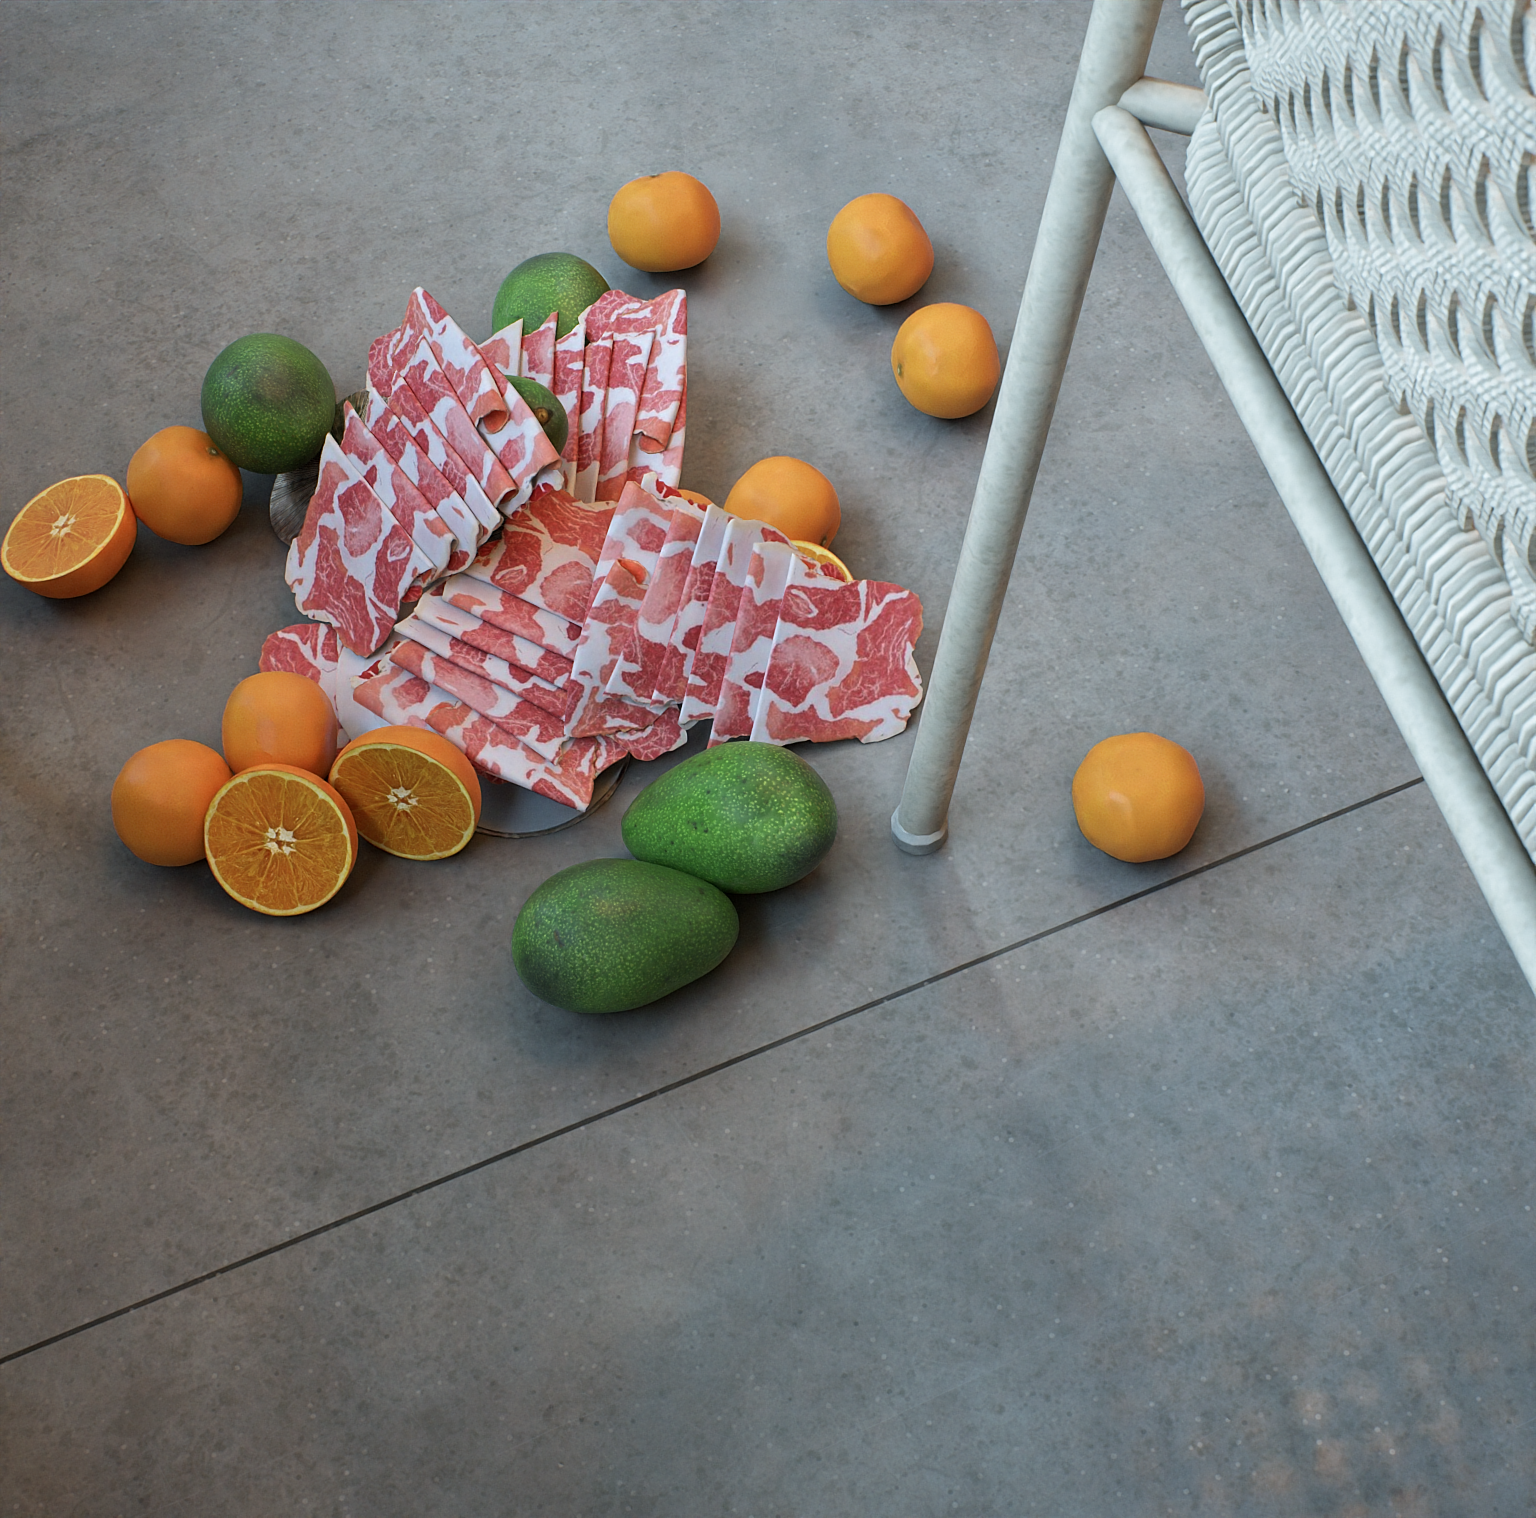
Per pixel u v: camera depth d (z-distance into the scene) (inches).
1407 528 27.34
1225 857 47.90
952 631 43.81
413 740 47.36
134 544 54.06
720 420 54.87
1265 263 31.70
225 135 61.03
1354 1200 43.89
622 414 52.27
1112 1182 44.38
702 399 55.25
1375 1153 44.35
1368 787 48.54
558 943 44.90
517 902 48.42
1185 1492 41.28
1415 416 26.84
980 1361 42.74
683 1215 44.59
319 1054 46.88
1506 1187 43.83
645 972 45.22
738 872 46.44
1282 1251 43.46
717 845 46.23
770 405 55.01
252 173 60.23
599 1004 45.49
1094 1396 42.27
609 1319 43.61
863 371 55.38
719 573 48.63
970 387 52.84
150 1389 43.48
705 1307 43.62
